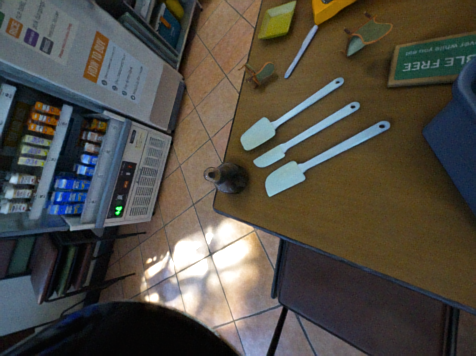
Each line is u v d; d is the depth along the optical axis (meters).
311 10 0.392
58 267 1.231
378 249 0.260
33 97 1.205
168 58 1.690
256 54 0.455
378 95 0.295
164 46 1.650
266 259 1.041
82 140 1.425
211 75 1.612
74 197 1.235
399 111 0.276
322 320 0.480
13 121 1.165
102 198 1.257
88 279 1.841
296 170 0.336
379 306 0.424
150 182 1.633
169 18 1.681
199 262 1.300
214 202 0.441
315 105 0.349
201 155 1.492
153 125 1.490
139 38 1.392
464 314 0.629
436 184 0.241
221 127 1.428
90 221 1.237
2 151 1.146
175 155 1.682
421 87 0.268
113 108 1.213
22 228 1.375
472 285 0.210
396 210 0.257
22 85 1.139
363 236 0.272
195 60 1.788
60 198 1.176
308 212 0.320
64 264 1.247
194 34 1.884
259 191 0.380
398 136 0.272
